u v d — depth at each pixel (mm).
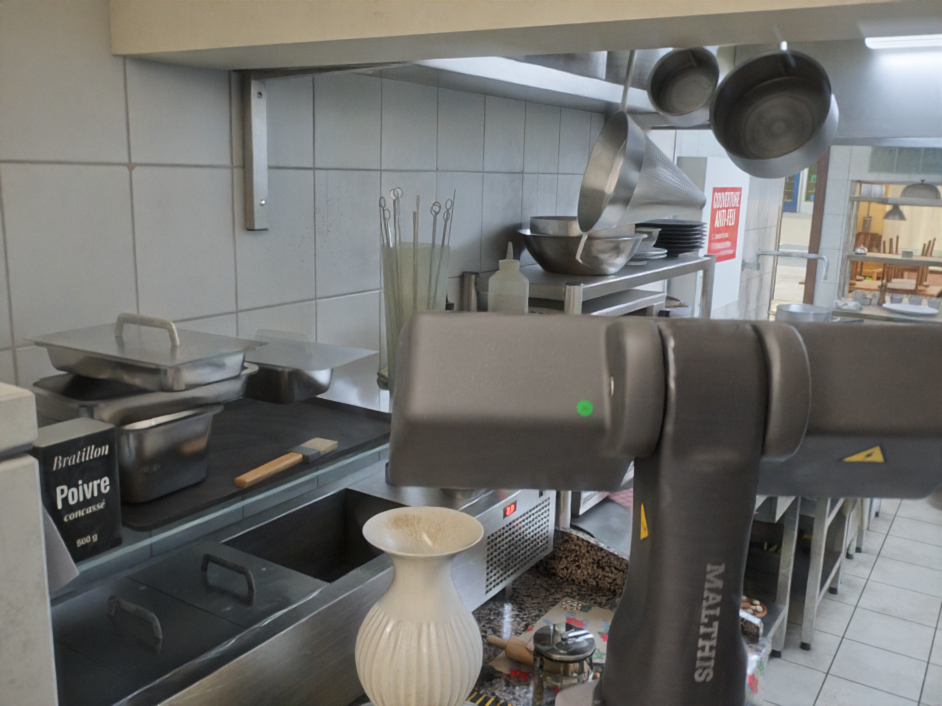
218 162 1438
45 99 1176
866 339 368
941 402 354
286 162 1568
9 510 616
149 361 992
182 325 1422
